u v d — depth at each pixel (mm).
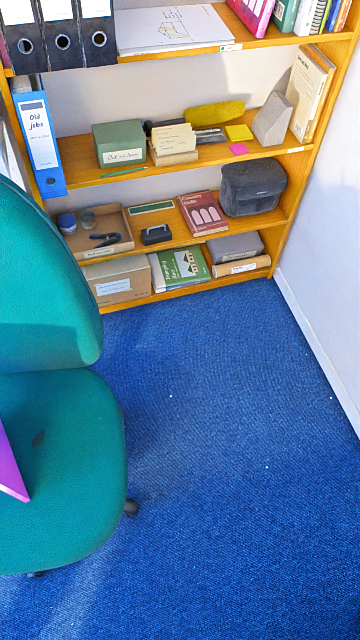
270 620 1332
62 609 1325
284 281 1975
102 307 1853
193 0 1194
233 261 1959
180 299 1985
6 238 740
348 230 1445
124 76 1315
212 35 1068
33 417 1109
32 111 1018
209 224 1672
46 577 1369
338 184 1439
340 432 1674
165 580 1380
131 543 1434
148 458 1590
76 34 917
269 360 1833
